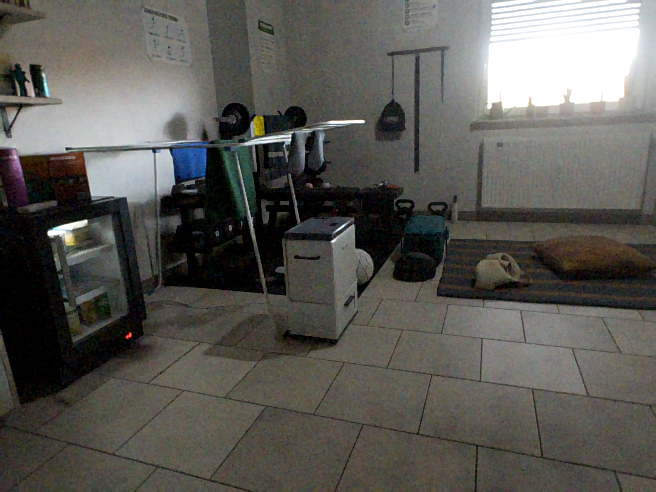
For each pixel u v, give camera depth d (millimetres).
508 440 1296
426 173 4134
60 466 1287
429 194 4175
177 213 2881
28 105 1854
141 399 1594
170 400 1578
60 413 1537
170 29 2747
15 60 1867
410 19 3840
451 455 1250
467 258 2969
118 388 1671
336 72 4176
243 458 1280
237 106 2941
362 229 3454
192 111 2983
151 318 2294
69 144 2122
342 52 4110
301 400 1538
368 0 3917
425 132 4042
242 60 3537
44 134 2001
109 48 2319
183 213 2624
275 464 1251
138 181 2549
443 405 1470
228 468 1245
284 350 1890
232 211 1884
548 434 1311
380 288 2540
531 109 3693
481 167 3955
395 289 2513
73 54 2123
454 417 1408
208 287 2690
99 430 1437
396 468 1213
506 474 1173
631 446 1247
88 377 1759
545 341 1849
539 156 3658
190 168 1958
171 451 1324
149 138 2618
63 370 1652
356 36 4030
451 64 3822
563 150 3587
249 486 1179
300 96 4357
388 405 1485
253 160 3189
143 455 1314
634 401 1439
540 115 3657
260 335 2040
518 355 1752
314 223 2010
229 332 2087
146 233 2626
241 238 3629
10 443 1397
